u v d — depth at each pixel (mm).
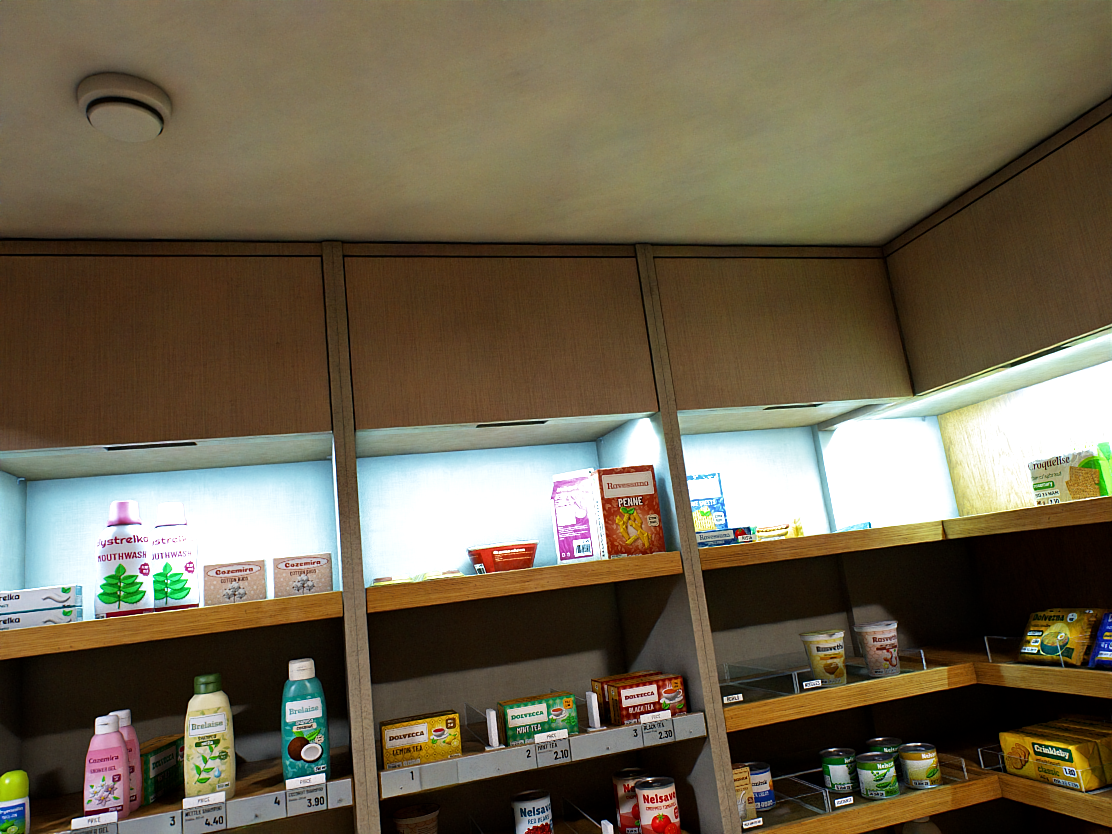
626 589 1827
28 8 861
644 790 1475
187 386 1355
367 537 1770
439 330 1504
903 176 1520
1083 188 1365
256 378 1389
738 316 1698
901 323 1806
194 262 1407
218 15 904
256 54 974
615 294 1628
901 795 1558
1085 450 1450
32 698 1527
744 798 1530
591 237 1621
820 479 2131
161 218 1336
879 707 1989
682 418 1809
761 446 2104
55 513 1611
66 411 1294
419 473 1835
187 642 1622
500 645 1795
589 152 1295
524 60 1047
